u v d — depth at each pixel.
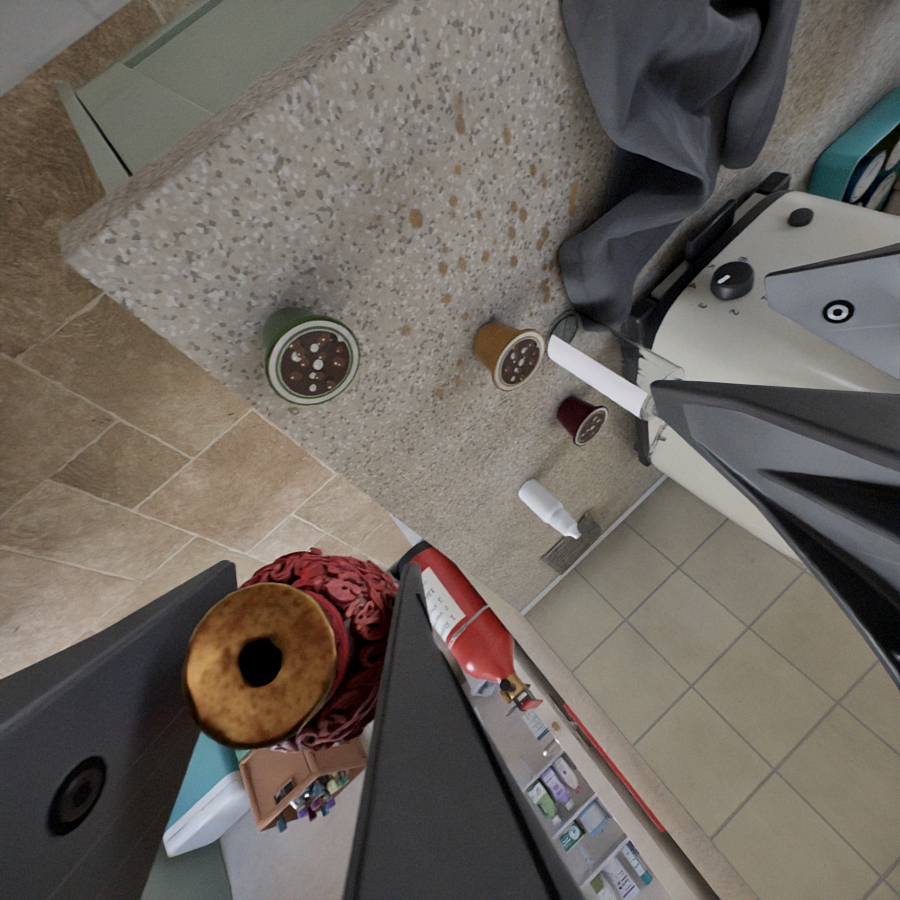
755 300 0.270
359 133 0.153
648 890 2.894
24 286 0.790
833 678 0.481
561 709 1.163
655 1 0.170
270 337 0.162
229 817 1.891
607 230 0.227
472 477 0.333
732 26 0.190
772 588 0.538
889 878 0.403
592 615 0.592
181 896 1.773
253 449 1.277
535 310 0.264
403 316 0.210
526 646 0.611
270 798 1.672
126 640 0.066
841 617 0.503
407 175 0.172
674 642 0.546
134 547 1.232
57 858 0.055
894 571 0.101
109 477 1.077
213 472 1.243
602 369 0.254
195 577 0.085
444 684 0.056
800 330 0.252
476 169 0.188
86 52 0.680
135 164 0.307
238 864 1.982
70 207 0.766
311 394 0.171
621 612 0.582
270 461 1.338
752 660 0.511
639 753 0.506
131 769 0.066
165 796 0.073
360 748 1.989
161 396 1.039
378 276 0.190
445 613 0.821
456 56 0.157
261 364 0.182
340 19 0.152
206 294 0.155
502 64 0.168
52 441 0.959
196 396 1.088
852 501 0.094
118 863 0.064
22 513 1.010
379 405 0.235
